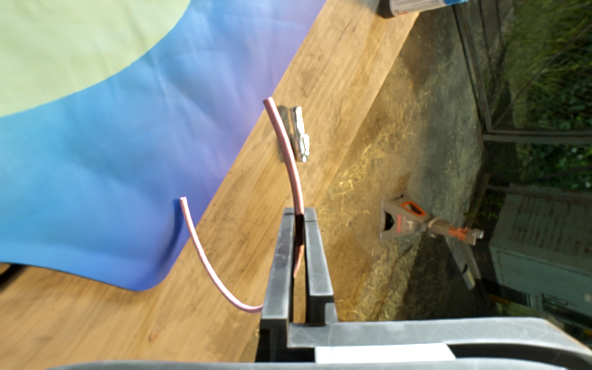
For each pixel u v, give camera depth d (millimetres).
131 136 188
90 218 179
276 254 78
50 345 177
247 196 256
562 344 52
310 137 297
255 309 173
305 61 278
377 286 2109
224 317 260
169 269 219
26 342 171
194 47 206
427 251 2620
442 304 3136
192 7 200
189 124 212
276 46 252
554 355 52
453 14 2289
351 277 1867
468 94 2725
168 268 218
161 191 206
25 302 167
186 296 232
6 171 152
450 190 2766
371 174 1844
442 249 2864
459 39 2427
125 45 177
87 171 174
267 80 251
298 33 265
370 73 347
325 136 312
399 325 57
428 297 2817
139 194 197
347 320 1912
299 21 264
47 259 167
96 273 186
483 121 3116
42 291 170
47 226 165
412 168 2193
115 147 183
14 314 165
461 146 2789
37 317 171
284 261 74
